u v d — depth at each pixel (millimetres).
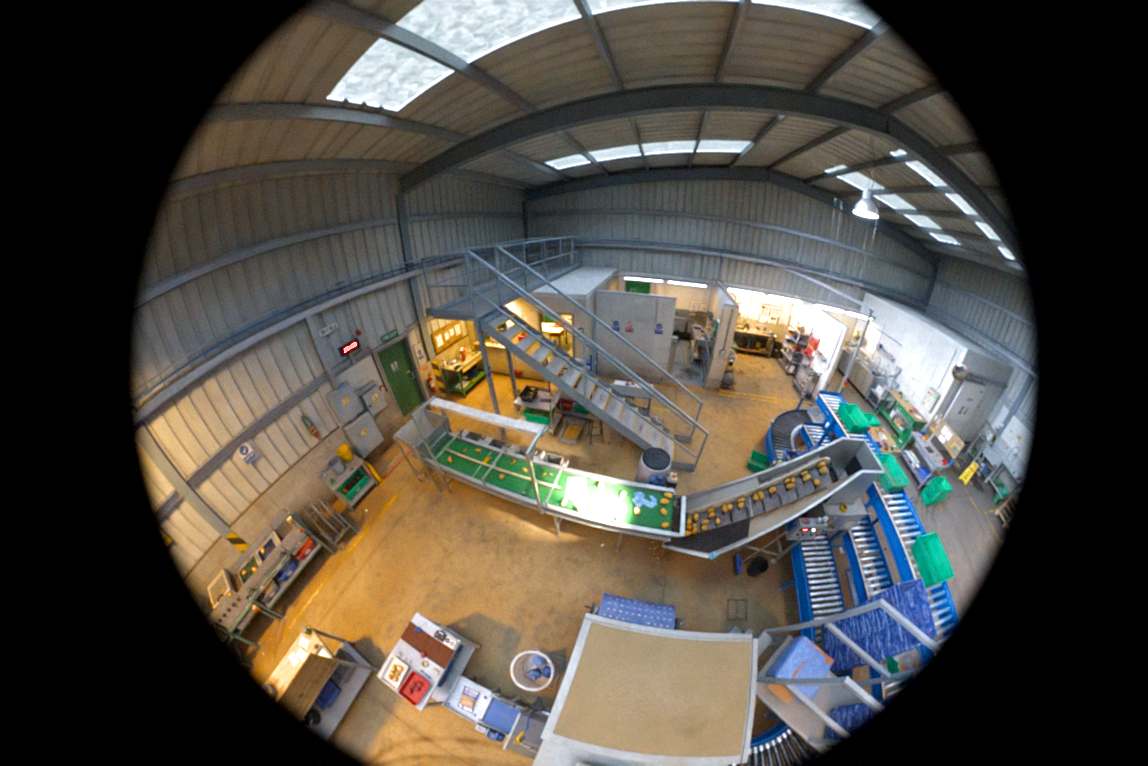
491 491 3373
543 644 2056
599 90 2523
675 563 2958
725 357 6089
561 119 2794
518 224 8702
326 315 3196
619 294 6180
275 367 2379
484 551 3131
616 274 8269
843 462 2299
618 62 1892
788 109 1838
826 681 451
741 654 958
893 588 773
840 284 6637
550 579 2837
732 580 2584
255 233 1685
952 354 2598
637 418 4983
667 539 2722
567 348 9011
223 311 1468
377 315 4267
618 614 1843
